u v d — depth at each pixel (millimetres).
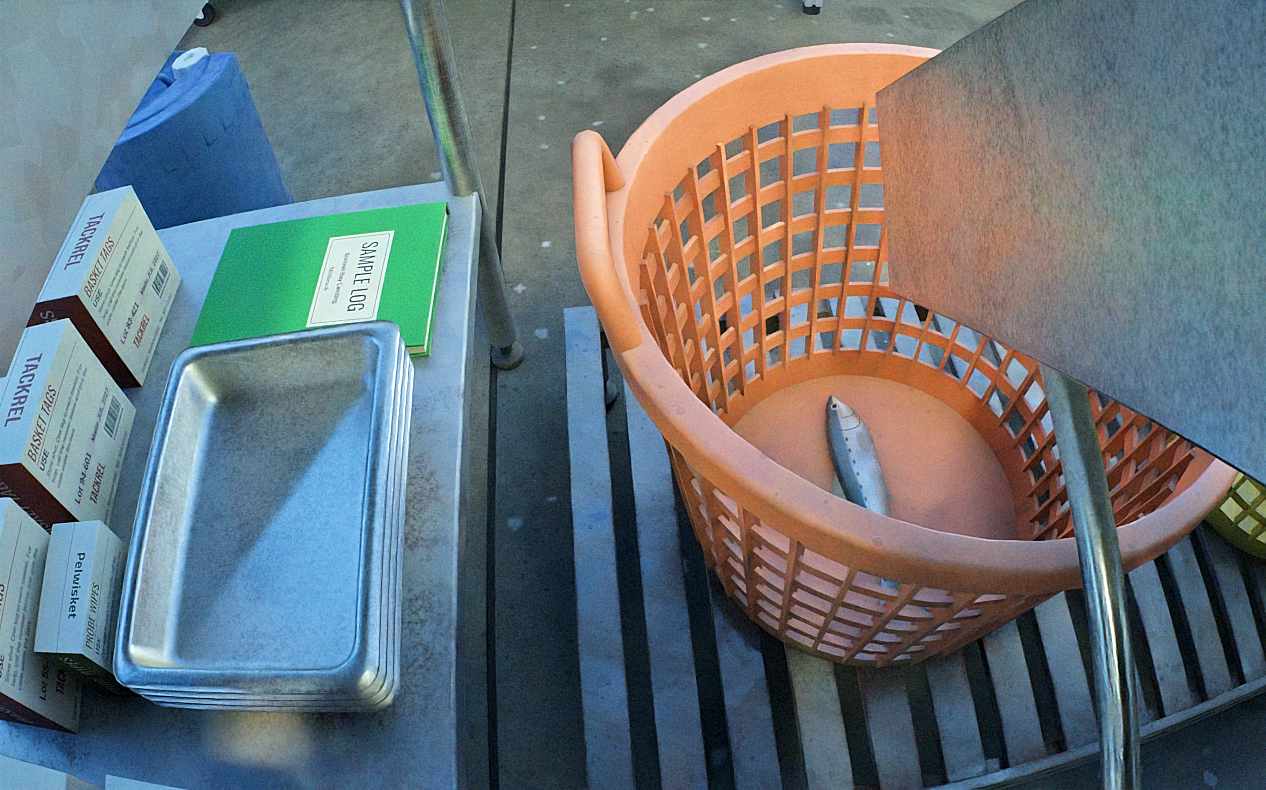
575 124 1408
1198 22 78
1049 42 129
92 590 491
